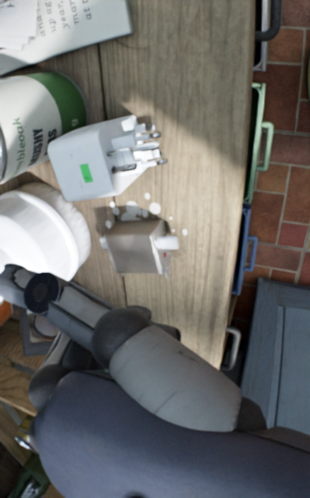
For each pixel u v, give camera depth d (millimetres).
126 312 102
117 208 302
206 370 86
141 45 212
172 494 65
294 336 995
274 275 1279
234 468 64
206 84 213
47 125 211
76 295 111
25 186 312
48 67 247
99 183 203
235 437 71
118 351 92
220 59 200
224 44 193
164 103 231
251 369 893
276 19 262
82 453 76
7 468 746
